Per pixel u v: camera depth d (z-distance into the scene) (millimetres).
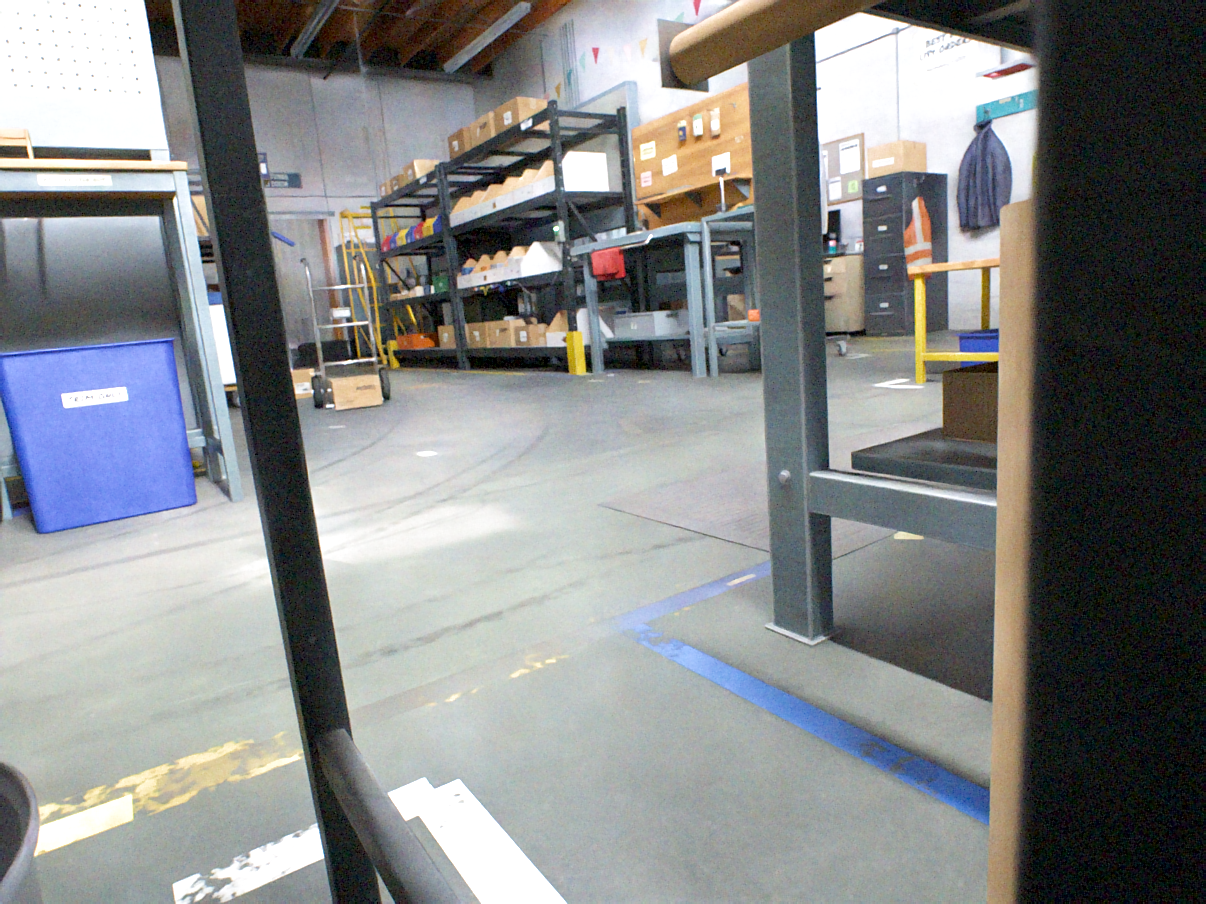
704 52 643
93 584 1414
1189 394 57
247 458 2791
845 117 7010
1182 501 59
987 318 3439
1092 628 66
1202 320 56
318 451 2806
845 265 6427
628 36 9349
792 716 766
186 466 2023
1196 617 59
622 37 9448
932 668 835
